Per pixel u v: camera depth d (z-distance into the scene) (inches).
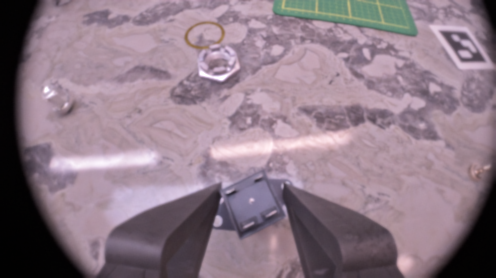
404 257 6.04
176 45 10.72
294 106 8.93
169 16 11.95
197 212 3.51
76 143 7.93
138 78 9.63
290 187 4.83
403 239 6.33
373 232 2.54
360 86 9.50
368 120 8.62
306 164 7.68
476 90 9.52
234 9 12.26
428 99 9.18
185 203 3.62
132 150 7.86
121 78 9.63
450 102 9.12
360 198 7.06
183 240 2.92
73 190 6.98
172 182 7.30
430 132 8.33
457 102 9.12
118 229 2.44
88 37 11.17
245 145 8.03
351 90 9.38
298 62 10.19
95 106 8.84
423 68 10.15
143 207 6.83
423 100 9.15
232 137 8.19
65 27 11.76
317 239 3.08
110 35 11.20
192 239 3.87
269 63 10.14
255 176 5.00
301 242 3.88
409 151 7.92
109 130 8.26
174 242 2.63
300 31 11.32
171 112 8.73
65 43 10.98
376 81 9.66
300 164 7.68
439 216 6.64
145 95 9.15
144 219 2.82
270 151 7.92
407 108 8.93
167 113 8.70
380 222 6.65
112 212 6.69
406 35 11.40
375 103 9.04
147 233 2.46
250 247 6.31
